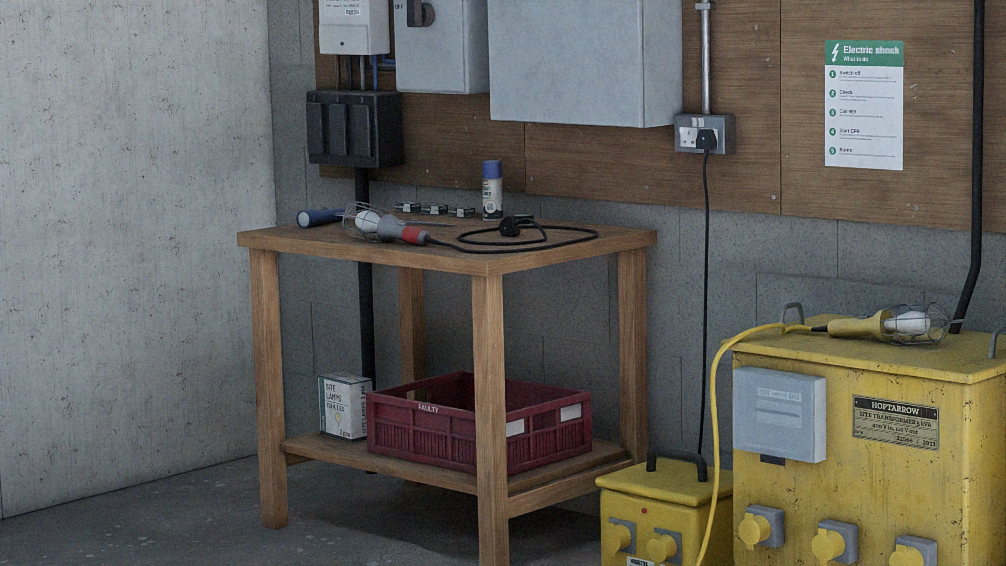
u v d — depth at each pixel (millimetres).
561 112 4763
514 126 5091
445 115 5255
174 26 5471
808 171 4495
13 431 5208
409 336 5358
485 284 4422
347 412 5008
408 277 5330
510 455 4657
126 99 5376
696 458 4453
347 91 5407
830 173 4455
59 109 5222
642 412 4867
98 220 5344
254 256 4957
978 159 4152
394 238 4695
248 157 5705
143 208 5450
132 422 5488
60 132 5231
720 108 4639
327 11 5399
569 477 4714
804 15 4446
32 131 5168
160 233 5500
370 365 5529
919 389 3855
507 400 5024
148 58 5417
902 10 4274
